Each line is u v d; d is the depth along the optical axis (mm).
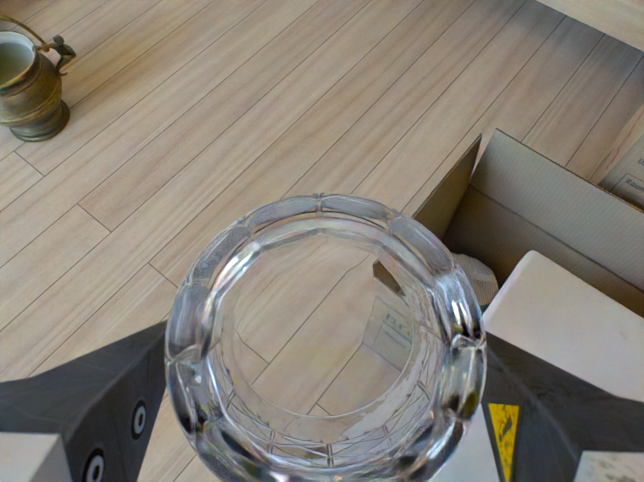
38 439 76
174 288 1295
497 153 941
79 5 1769
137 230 1369
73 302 1276
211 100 1578
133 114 1551
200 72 1631
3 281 1300
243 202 1412
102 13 1752
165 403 1167
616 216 865
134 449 107
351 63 1653
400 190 1433
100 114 1550
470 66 1650
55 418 83
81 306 1271
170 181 1441
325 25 1732
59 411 85
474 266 1198
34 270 1314
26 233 1363
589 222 911
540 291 282
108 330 1244
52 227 1372
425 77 1627
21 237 1358
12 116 1355
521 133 1528
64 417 83
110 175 1449
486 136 1521
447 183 895
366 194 1426
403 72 1636
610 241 910
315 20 1743
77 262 1326
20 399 88
